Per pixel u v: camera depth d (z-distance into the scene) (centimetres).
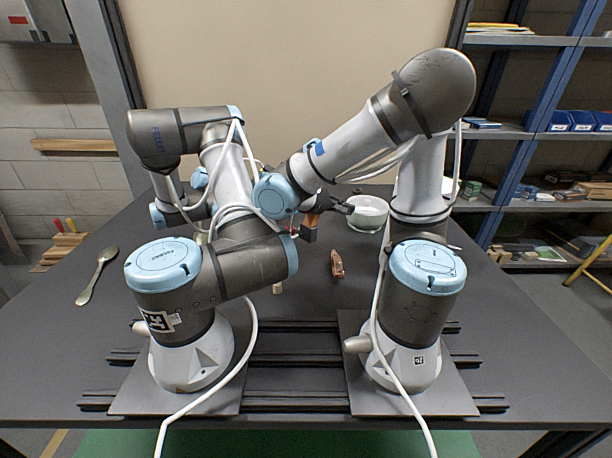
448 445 73.5
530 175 177.4
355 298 57.2
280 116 98.7
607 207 139.9
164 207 52.8
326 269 65.2
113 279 60.9
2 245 161.2
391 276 33.8
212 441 73.4
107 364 43.8
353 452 71.8
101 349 46.1
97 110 149.5
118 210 183.2
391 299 34.5
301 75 91.7
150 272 29.8
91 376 42.1
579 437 43.7
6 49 133.5
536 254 160.8
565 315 141.4
